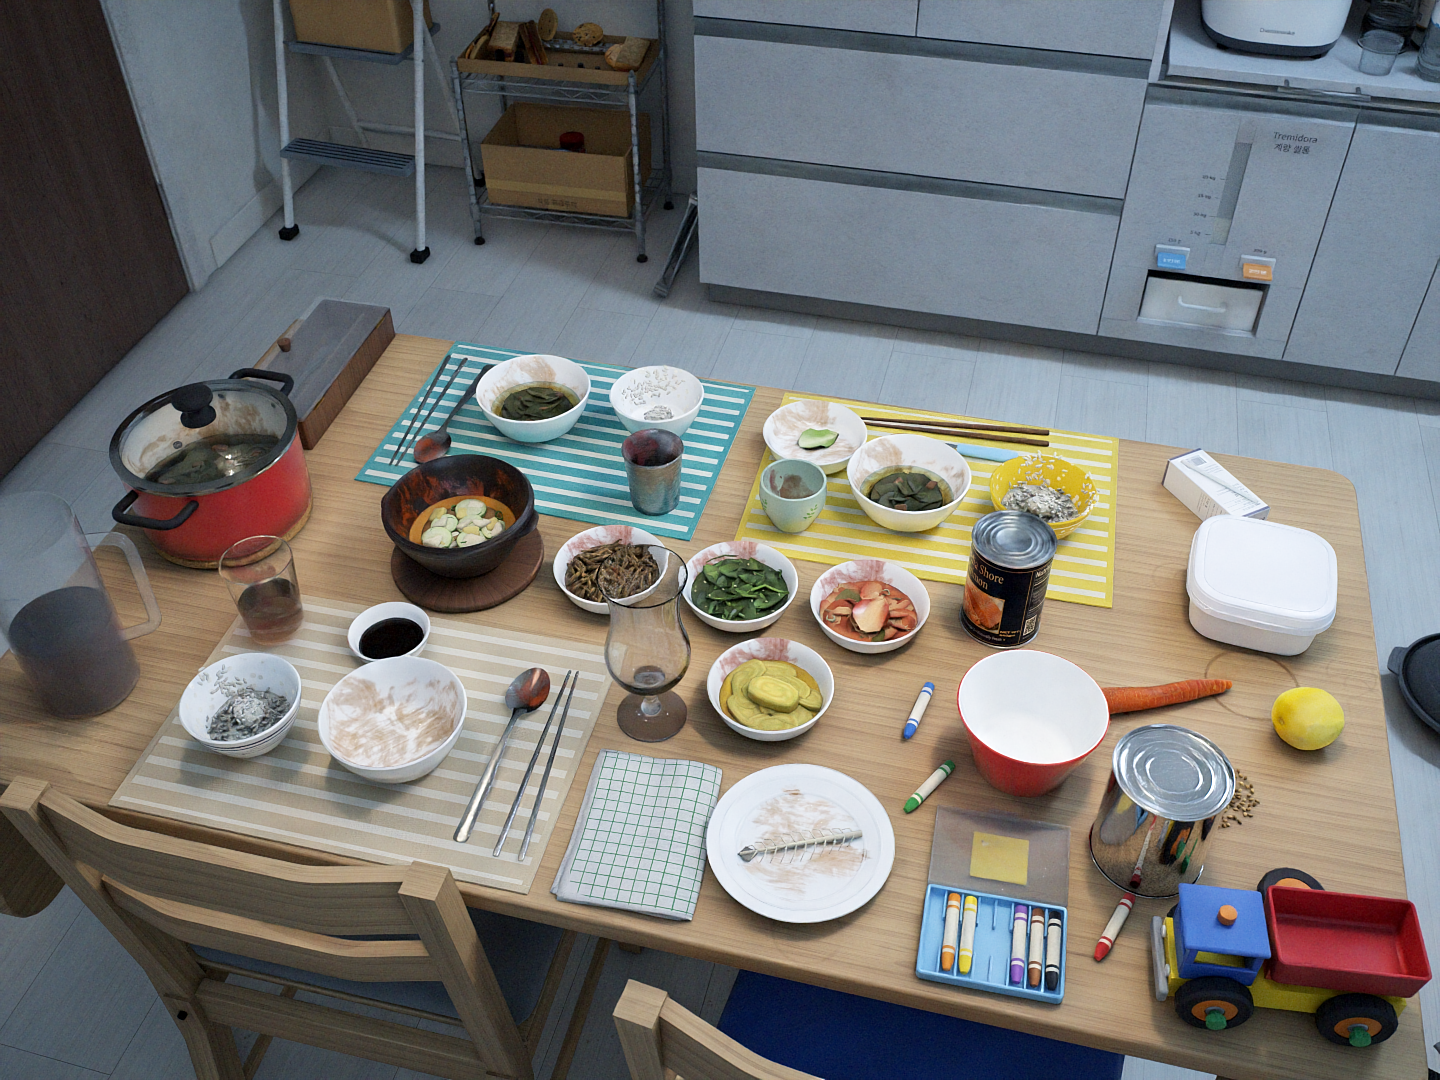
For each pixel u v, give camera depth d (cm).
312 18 321.9
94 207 290.8
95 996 192.6
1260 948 104.7
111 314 302.2
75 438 287.9
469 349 181.8
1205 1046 108.9
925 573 149.4
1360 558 150.9
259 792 128.1
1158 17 248.3
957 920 116.3
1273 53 253.5
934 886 118.9
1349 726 133.2
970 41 260.1
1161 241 277.4
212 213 332.8
